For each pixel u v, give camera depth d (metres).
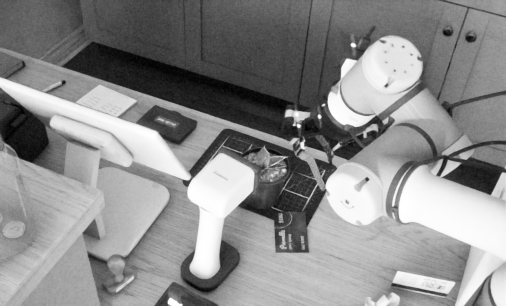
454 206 0.519
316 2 1.988
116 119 0.758
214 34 2.264
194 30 2.282
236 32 2.216
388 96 0.635
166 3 2.264
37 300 0.658
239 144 1.124
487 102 1.971
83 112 0.769
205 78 2.501
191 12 2.232
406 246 0.966
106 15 2.432
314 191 1.044
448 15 1.827
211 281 0.881
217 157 0.829
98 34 2.510
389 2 1.881
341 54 0.754
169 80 2.529
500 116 1.984
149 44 2.433
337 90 0.710
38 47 2.422
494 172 2.202
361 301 0.883
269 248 0.948
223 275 0.891
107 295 0.866
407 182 0.547
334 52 2.095
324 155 1.119
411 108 0.629
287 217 0.993
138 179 1.027
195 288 0.880
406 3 1.859
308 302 0.877
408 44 0.630
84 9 2.450
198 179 0.801
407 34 1.935
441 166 0.611
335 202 0.588
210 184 0.794
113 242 0.923
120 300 0.861
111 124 0.761
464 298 0.845
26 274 0.607
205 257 0.865
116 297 0.865
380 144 0.596
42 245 0.635
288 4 2.047
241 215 0.997
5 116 0.955
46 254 0.629
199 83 2.525
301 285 0.899
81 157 0.834
